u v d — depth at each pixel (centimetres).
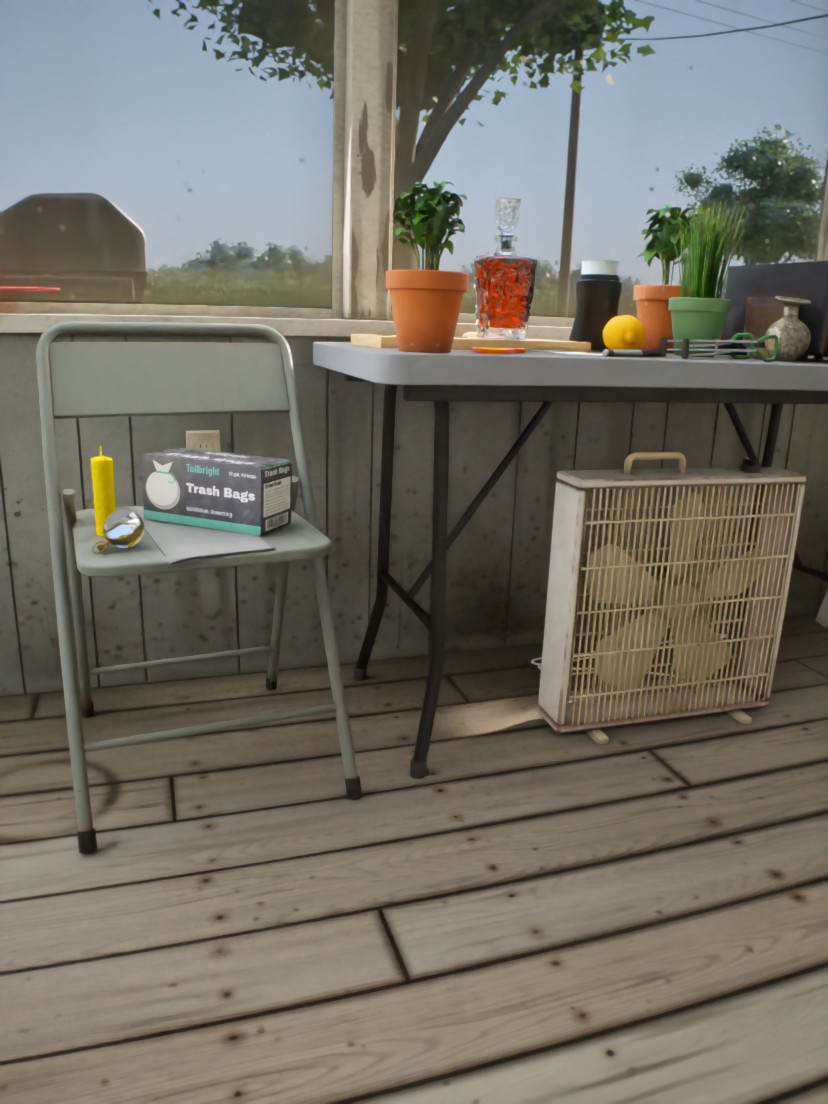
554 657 156.9
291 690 175.6
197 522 130.4
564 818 132.5
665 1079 84.8
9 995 92.6
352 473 177.6
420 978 98.3
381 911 110.0
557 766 148.4
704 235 151.4
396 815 132.1
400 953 102.3
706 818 133.1
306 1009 93.2
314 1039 89.1
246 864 118.6
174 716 162.2
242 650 166.2
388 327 169.7
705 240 150.9
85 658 151.3
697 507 157.9
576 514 145.6
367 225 166.2
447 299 121.1
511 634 201.7
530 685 181.8
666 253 168.3
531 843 125.8
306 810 132.6
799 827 130.8
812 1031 90.9
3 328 147.1
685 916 110.0
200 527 131.0
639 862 121.7
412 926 107.3
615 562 155.9
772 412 191.7
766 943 105.1
